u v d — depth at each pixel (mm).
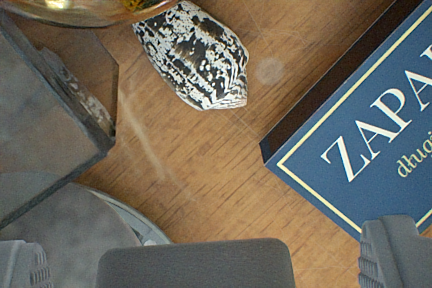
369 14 429
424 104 420
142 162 450
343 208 435
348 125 422
